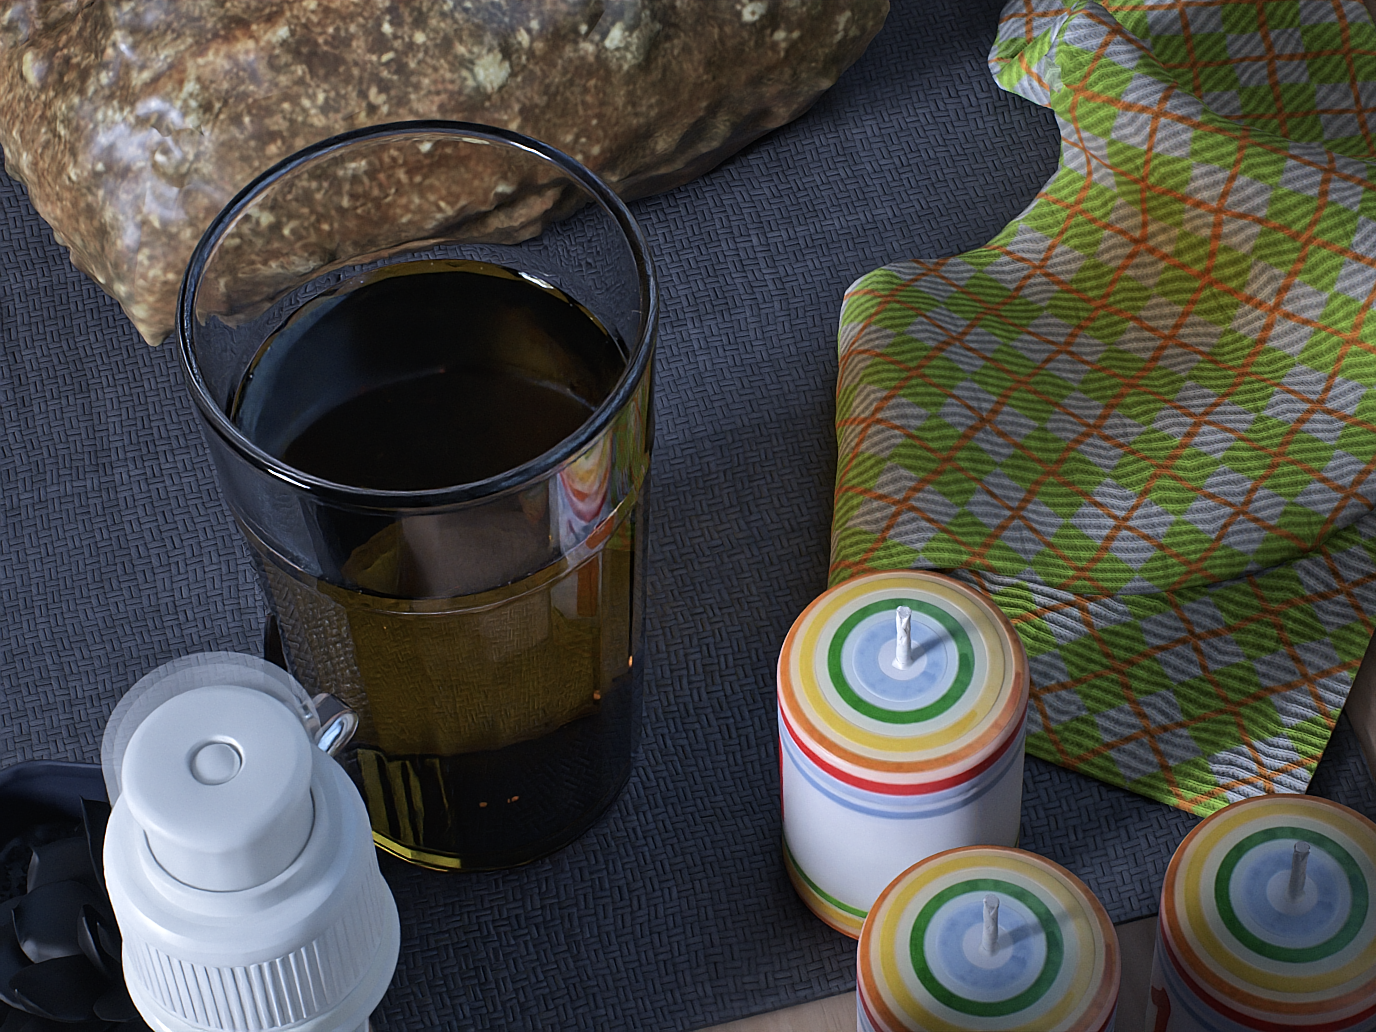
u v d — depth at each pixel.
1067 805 0.678
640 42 0.706
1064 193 0.746
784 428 0.724
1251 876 0.603
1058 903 0.602
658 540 0.711
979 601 0.633
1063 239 0.742
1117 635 0.693
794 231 0.750
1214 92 0.765
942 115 0.766
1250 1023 0.596
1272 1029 0.595
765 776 0.683
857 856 0.638
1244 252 0.724
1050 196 0.747
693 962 0.662
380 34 0.690
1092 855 0.672
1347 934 0.597
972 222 0.750
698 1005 0.658
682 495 0.717
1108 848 0.673
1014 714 0.622
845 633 0.629
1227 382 0.723
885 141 0.762
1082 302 0.735
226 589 0.708
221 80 0.691
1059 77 0.733
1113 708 0.685
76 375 0.736
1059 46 0.733
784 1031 0.656
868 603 0.632
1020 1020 0.591
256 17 0.690
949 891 0.603
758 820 0.678
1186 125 0.723
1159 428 0.714
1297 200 0.720
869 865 0.639
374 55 0.690
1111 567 0.694
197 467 0.723
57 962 0.590
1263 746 0.679
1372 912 0.600
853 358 0.714
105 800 0.609
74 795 0.619
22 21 0.711
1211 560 0.698
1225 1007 0.596
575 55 0.702
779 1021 0.657
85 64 0.700
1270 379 0.723
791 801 0.644
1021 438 0.705
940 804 0.623
